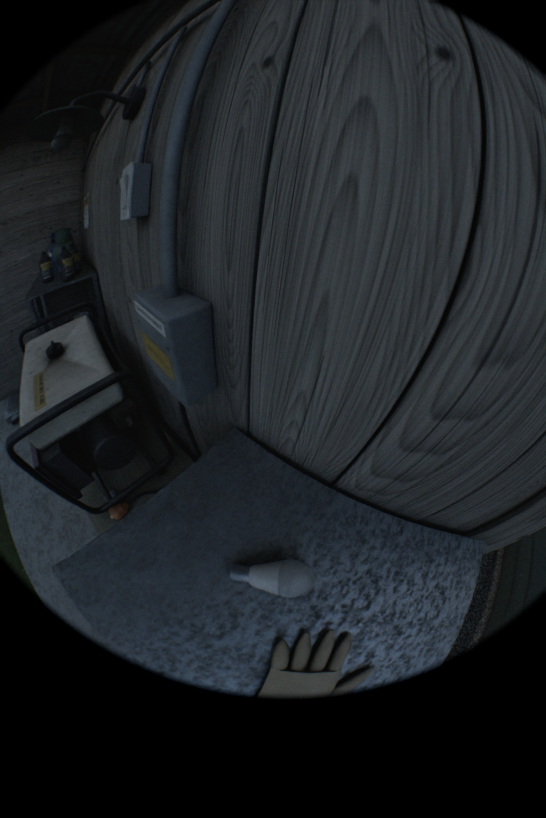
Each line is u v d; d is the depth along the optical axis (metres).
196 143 0.185
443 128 0.070
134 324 0.578
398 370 0.170
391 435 0.195
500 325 0.103
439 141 0.078
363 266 0.156
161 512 0.194
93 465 0.485
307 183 0.150
